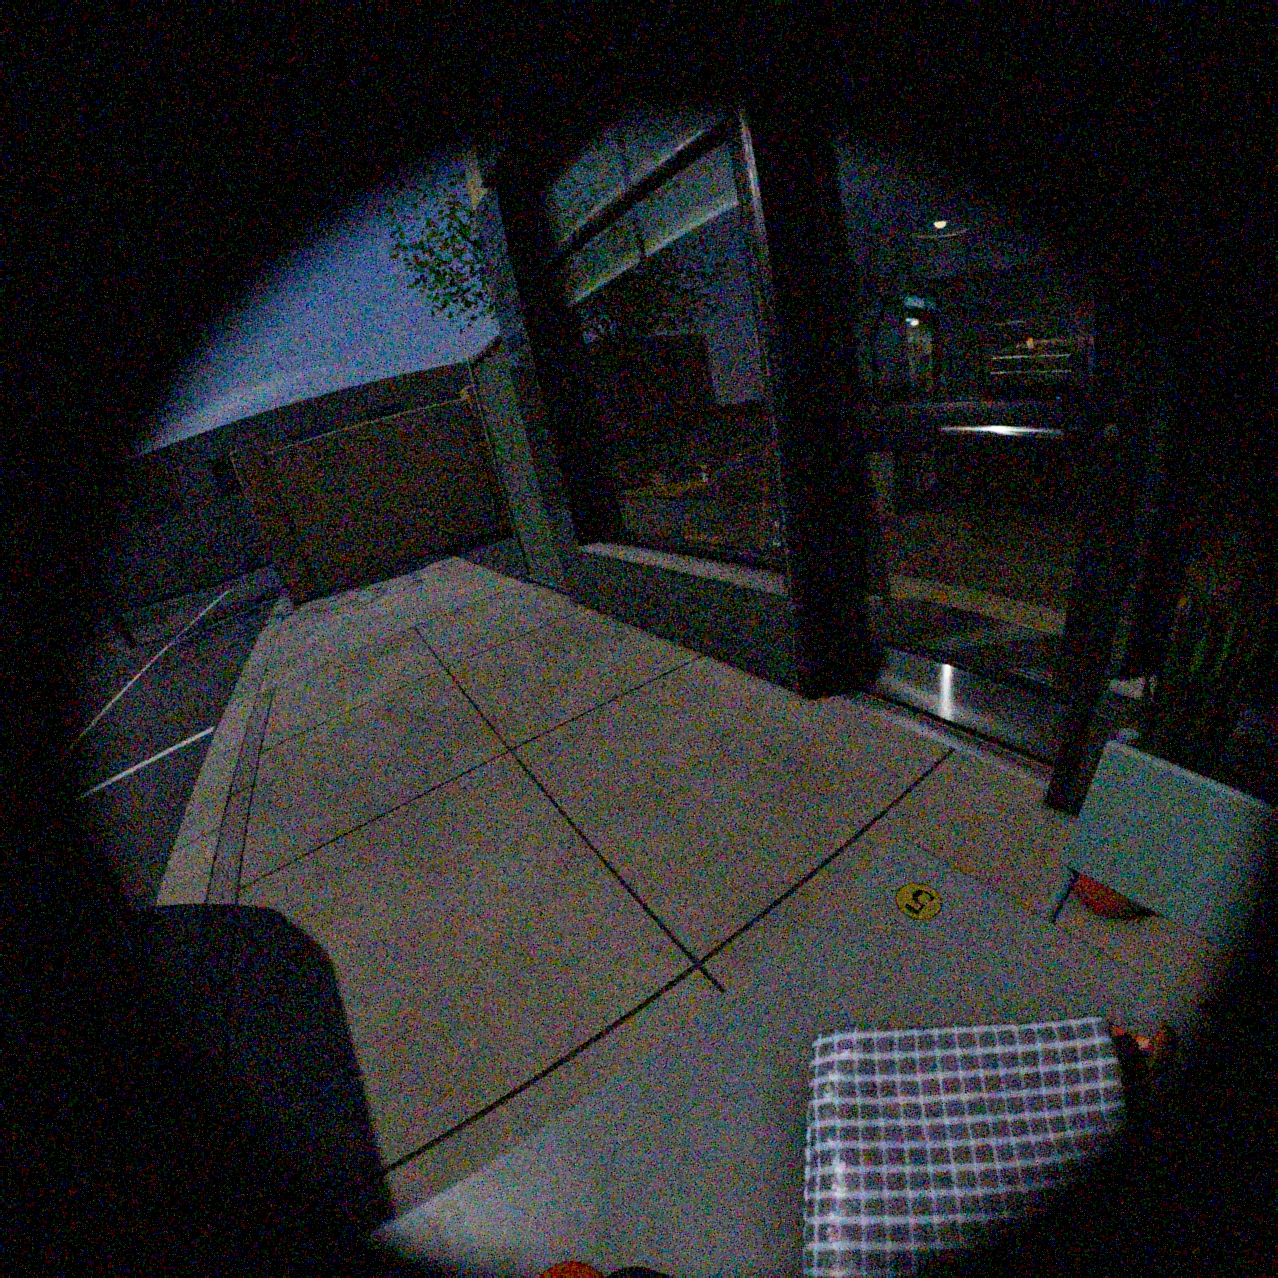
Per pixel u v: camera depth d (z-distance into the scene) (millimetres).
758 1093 292
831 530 1774
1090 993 291
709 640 2471
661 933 1249
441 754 2179
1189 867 352
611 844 1550
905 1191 183
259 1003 1165
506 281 2455
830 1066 242
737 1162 257
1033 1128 194
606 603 3261
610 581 3074
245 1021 1114
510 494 4002
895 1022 313
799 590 1826
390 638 3883
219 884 1624
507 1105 917
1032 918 353
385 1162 815
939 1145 197
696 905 1306
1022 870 1187
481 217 2334
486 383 3421
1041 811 1334
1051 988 303
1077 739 1193
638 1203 244
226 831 1926
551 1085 949
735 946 1182
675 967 1159
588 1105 299
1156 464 798
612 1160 267
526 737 2179
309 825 1873
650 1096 300
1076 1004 288
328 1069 998
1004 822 1333
